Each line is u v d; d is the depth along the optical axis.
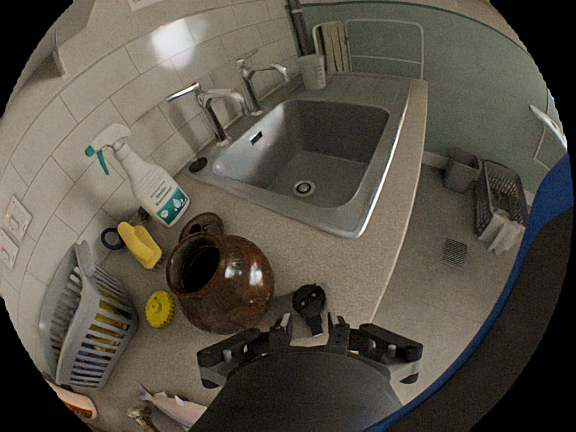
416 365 0.072
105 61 0.275
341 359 0.054
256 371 0.052
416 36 0.767
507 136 0.759
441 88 0.927
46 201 0.260
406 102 0.495
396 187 0.330
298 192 0.702
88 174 0.348
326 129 0.692
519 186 0.775
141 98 0.399
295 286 0.275
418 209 1.221
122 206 0.451
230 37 0.522
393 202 0.314
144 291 0.329
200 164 0.528
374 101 0.546
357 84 0.656
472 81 0.729
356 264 0.270
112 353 0.225
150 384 0.207
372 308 0.227
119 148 0.283
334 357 0.055
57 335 0.266
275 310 0.260
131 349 0.253
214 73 0.543
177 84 0.464
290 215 0.351
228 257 0.205
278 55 0.727
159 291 0.312
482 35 0.431
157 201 0.368
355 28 0.954
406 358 0.077
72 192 0.321
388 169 0.360
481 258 0.860
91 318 0.190
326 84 0.712
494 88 0.632
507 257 0.766
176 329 0.269
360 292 0.245
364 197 0.334
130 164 0.307
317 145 0.776
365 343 0.118
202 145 0.613
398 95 0.533
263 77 0.714
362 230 0.297
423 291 0.906
